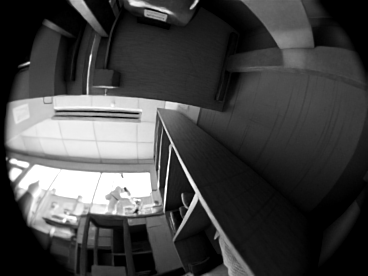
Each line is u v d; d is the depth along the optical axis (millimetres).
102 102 1655
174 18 172
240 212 183
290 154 245
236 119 491
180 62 360
